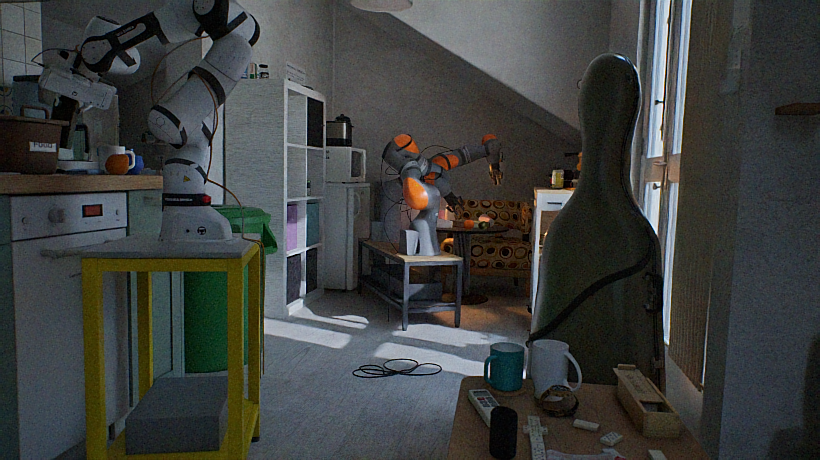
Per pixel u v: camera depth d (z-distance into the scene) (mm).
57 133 1679
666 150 2524
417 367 2825
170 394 1755
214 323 2646
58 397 1647
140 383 1922
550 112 4181
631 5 3251
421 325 3615
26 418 1541
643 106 3039
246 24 1663
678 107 2438
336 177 4494
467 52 4243
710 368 1703
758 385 1571
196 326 2627
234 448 1552
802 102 1492
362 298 4353
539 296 2119
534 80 4175
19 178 1451
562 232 2010
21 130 1573
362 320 3701
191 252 1487
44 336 1589
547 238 2088
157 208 2065
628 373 1398
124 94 8811
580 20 4083
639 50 3019
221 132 3648
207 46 3446
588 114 1947
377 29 5608
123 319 1907
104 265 1460
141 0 5530
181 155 1677
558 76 4143
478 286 4946
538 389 1339
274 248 2736
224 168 3704
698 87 2029
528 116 5269
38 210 1546
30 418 1554
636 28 3074
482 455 1064
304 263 4045
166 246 1581
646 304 1842
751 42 1502
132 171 2111
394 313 3909
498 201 5074
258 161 3632
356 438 2051
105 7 5805
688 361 2029
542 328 2086
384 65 5626
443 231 4058
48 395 1611
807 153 1501
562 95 4149
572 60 4116
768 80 1502
